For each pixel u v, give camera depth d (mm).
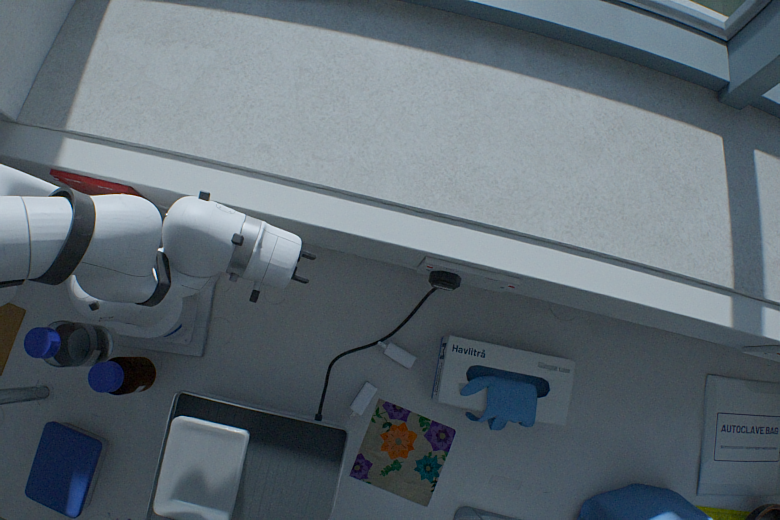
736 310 622
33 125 651
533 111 666
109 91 659
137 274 453
